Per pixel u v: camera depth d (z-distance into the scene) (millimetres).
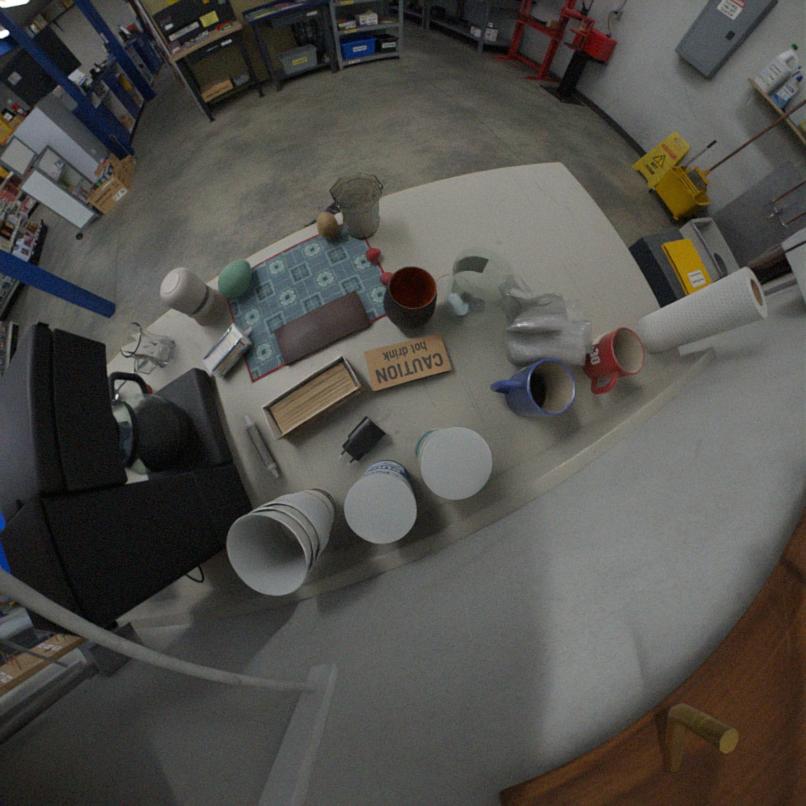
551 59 1295
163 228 1442
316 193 1443
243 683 97
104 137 1076
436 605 225
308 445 445
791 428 96
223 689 155
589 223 480
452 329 459
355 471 442
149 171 1512
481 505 356
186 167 1494
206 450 399
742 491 111
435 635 184
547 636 132
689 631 68
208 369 419
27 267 549
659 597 103
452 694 118
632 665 76
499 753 65
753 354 243
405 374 434
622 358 414
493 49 1688
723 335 427
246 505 413
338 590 330
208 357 422
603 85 1217
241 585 400
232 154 1491
